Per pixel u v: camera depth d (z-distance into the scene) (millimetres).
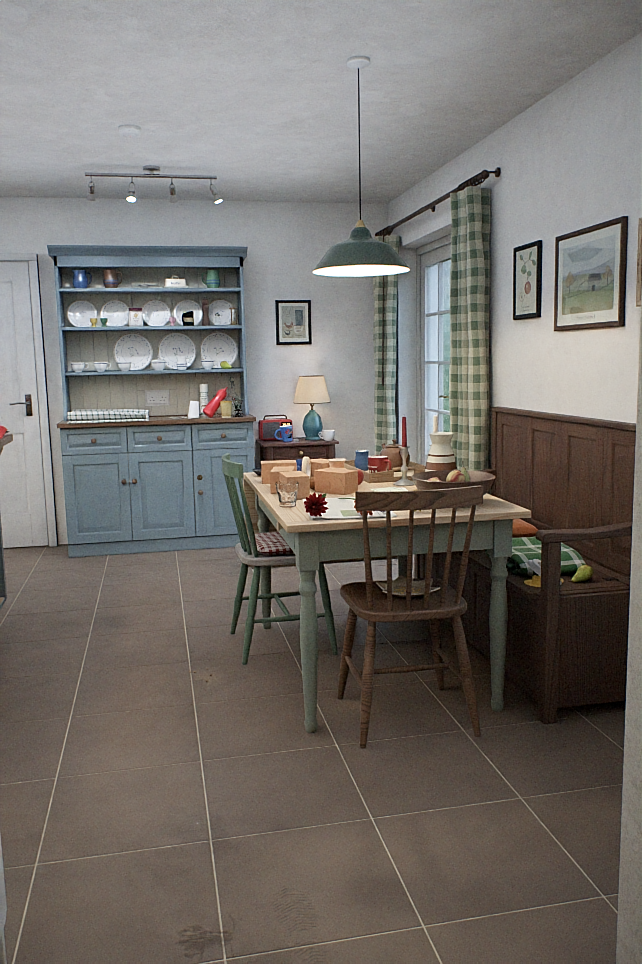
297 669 3378
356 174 4985
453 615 2697
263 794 2411
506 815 2275
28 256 5451
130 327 5495
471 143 4314
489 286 4210
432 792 2403
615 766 2532
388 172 4949
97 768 2586
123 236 5612
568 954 1743
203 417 5557
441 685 3128
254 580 3446
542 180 3620
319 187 5340
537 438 3698
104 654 3599
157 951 1777
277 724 2872
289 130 4000
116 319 5634
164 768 2577
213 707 3024
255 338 5896
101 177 4926
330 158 4574
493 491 4196
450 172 4700
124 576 4910
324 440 5831
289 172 4895
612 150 3069
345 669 3032
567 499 3457
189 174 4894
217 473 5523
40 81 3238
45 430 5633
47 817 2315
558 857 2080
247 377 5925
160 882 2012
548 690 2812
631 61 2923
